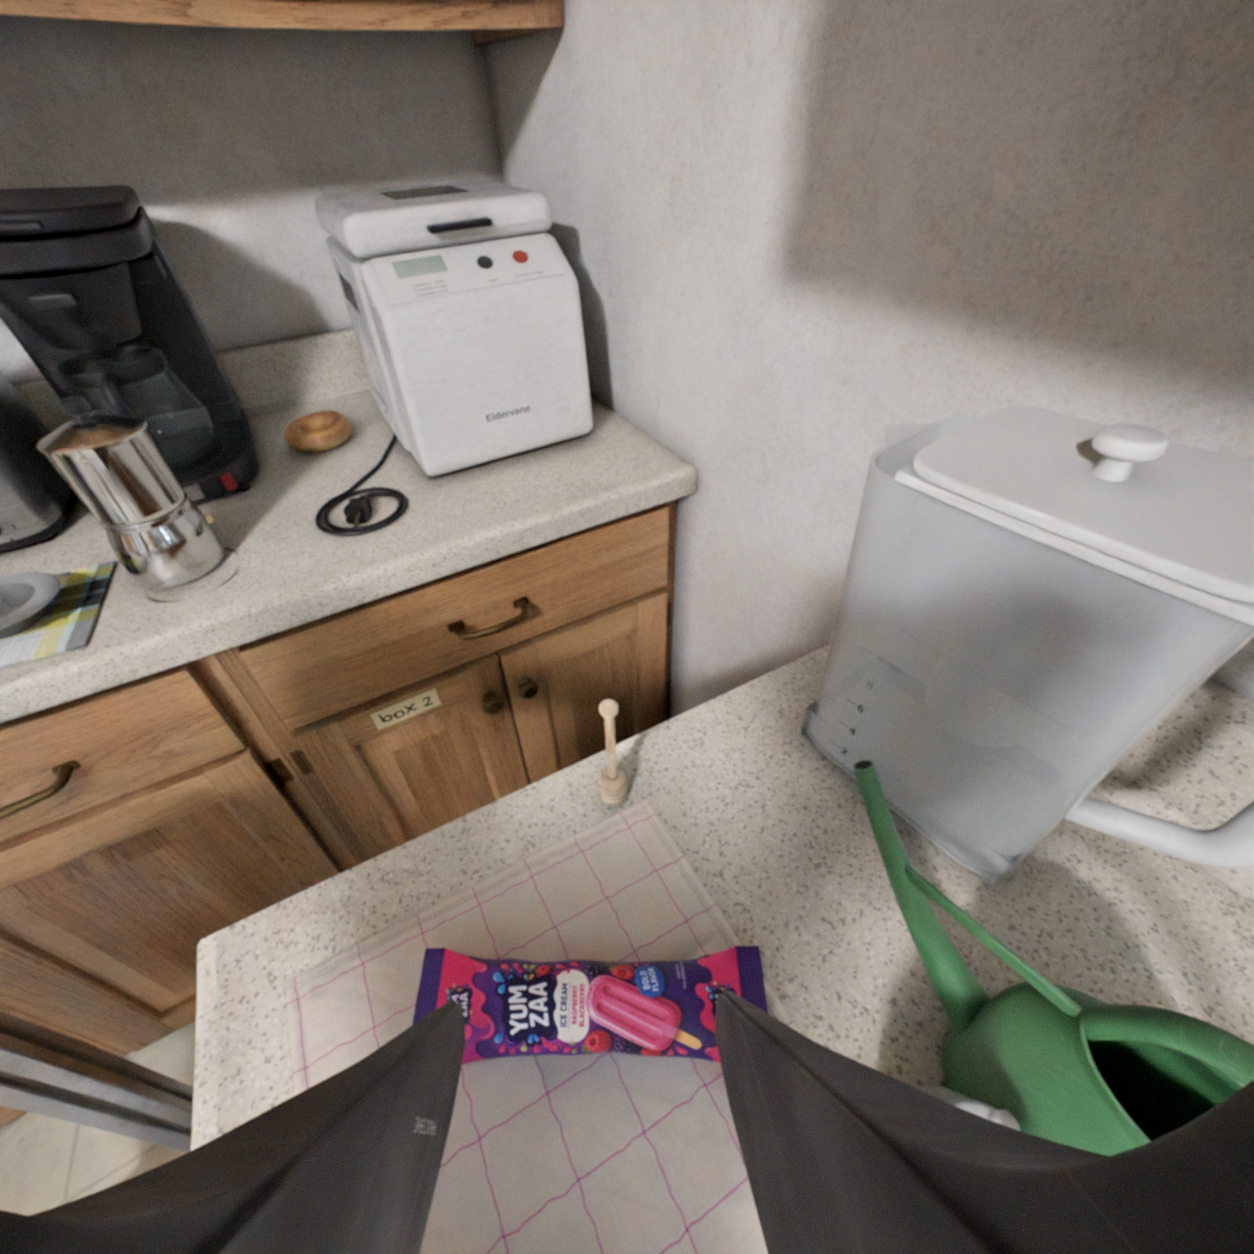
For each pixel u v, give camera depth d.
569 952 0.375
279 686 0.746
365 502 0.770
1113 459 0.270
